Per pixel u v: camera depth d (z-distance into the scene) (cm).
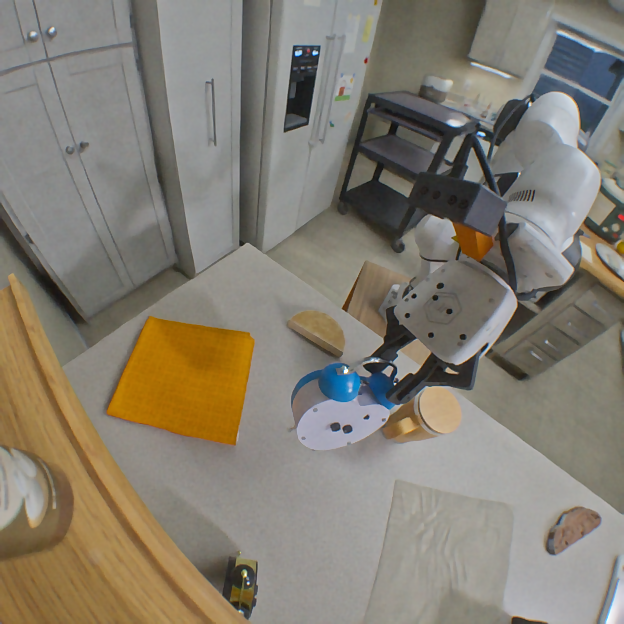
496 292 23.2
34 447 16.5
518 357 133.0
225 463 42.6
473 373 22.7
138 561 12.7
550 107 33.8
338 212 250.5
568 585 21.7
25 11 57.6
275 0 89.5
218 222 164.7
